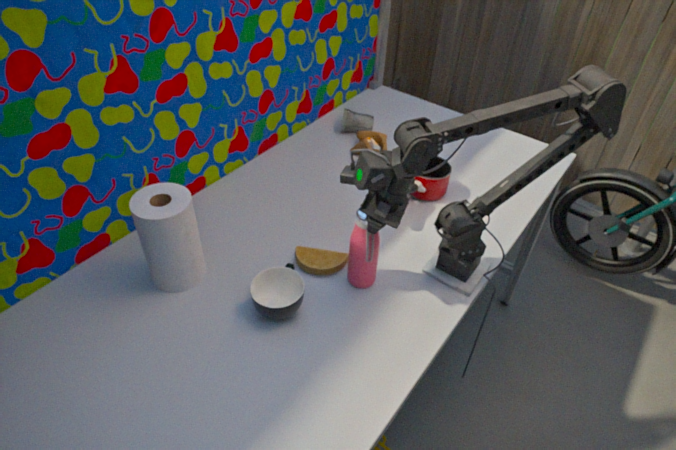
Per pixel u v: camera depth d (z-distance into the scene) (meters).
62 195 1.104
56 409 0.945
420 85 2.989
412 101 1.939
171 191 1.086
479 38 2.628
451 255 1.199
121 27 1.049
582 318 2.185
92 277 1.192
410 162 0.937
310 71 1.646
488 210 1.125
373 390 1.007
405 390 1.011
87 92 1.049
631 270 2.202
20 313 1.104
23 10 0.887
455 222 1.122
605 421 1.830
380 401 0.991
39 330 1.074
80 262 1.222
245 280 1.208
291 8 1.446
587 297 2.278
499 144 1.733
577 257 2.332
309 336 1.096
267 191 1.472
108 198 1.208
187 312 1.129
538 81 2.562
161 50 1.152
